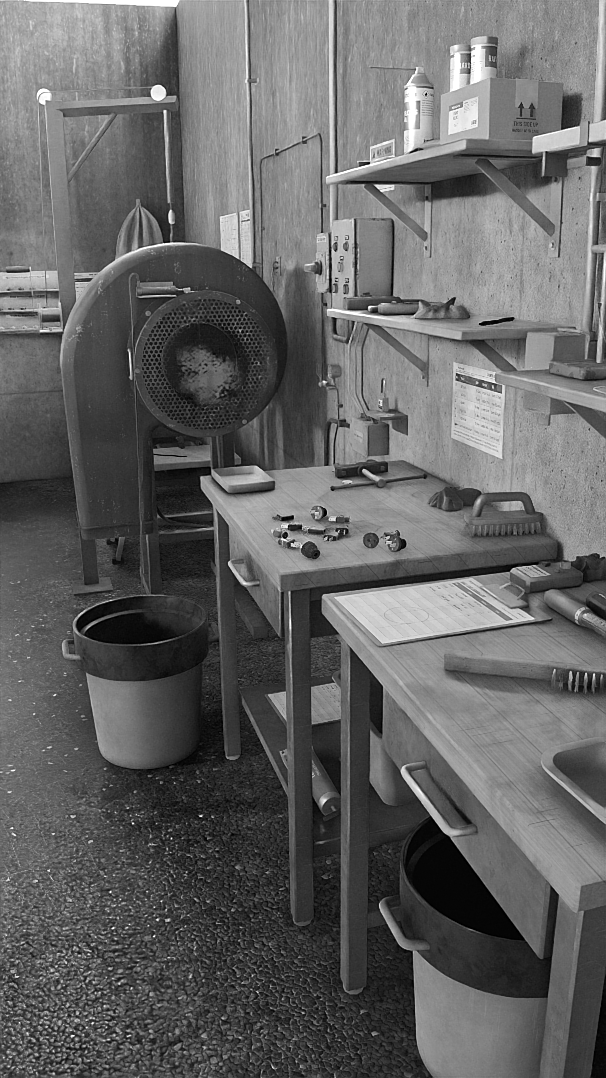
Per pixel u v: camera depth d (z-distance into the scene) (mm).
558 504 1927
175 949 1978
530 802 1002
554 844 928
